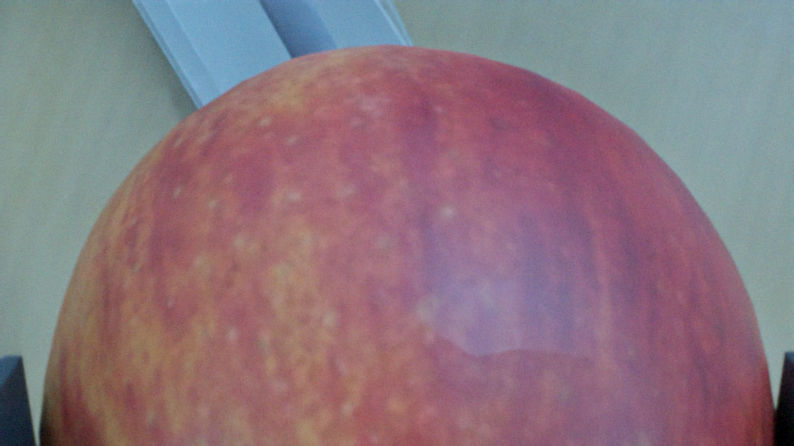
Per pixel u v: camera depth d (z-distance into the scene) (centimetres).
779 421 12.6
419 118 11.3
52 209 29.6
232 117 11.9
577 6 30.6
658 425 10.4
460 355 10.0
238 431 10.2
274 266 10.5
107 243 12.0
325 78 11.9
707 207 29.8
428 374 10.0
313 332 10.2
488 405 10.0
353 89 11.6
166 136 12.6
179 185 11.5
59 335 12.4
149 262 11.2
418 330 10.1
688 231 11.8
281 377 10.1
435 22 30.5
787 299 29.4
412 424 9.9
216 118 12.1
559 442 10.0
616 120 12.7
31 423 12.7
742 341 11.7
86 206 29.7
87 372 11.5
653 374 10.5
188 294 10.7
